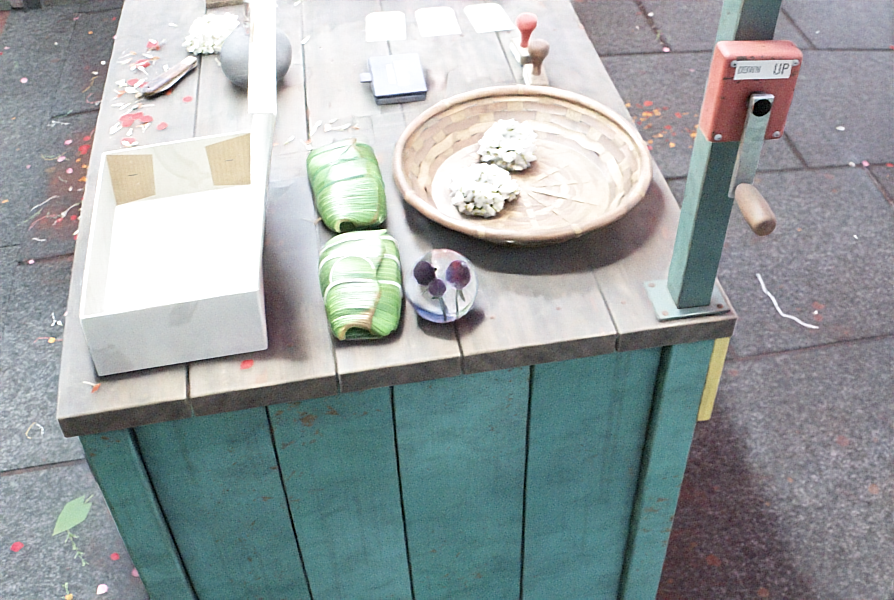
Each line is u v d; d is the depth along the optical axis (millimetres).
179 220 1117
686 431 1340
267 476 1114
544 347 1122
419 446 1187
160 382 957
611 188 1315
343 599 1342
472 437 1213
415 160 1249
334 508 1202
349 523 1234
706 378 1279
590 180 1321
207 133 1248
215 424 1024
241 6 1490
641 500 1420
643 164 1281
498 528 1364
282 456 1103
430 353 1071
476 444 1225
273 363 1012
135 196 1114
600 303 1178
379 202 1168
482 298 1143
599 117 1356
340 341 1054
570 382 1213
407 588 1382
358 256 1073
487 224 1221
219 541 1156
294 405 1056
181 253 1081
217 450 1052
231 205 1154
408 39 1496
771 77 960
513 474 1294
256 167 1017
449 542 1344
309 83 1369
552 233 1155
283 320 1055
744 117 984
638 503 1434
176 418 966
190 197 1149
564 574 1509
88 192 1121
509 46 1532
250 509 1141
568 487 1358
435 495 1263
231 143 1131
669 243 1278
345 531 1241
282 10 1500
